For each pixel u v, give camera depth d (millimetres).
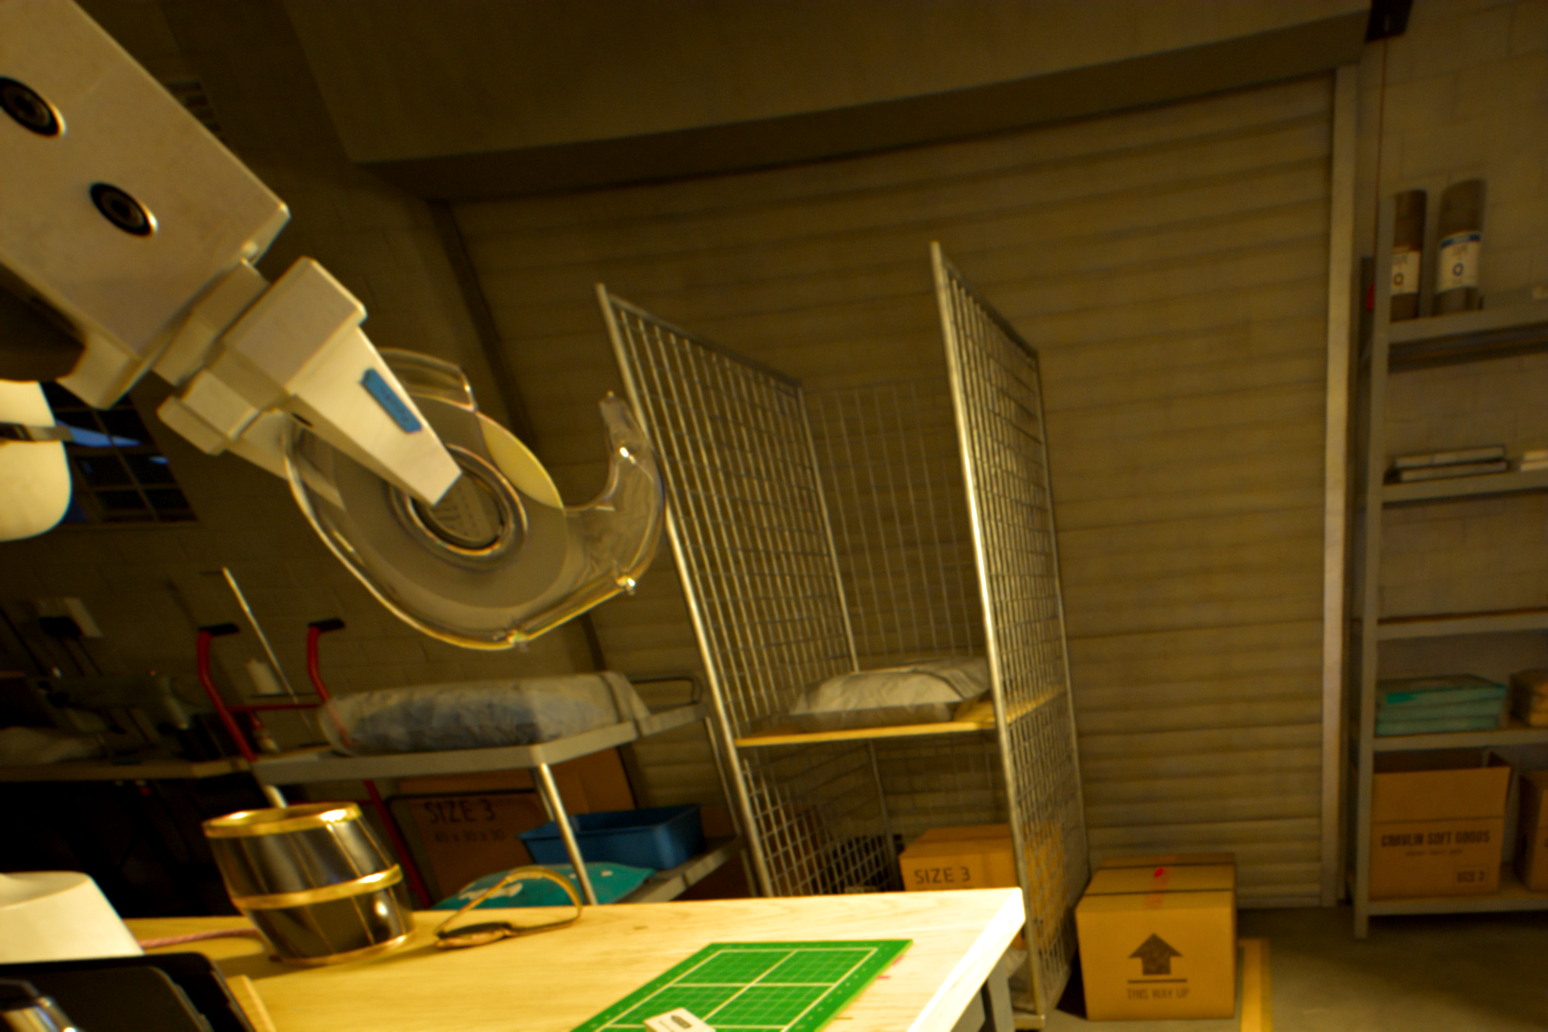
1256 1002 2485
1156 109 2326
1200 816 3079
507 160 2360
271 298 225
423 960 564
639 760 3238
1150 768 3026
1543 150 2293
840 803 3213
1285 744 2940
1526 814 2791
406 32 2247
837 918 575
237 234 229
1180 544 2731
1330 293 2388
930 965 486
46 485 387
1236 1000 2509
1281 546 2700
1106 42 2083
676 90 2217
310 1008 501
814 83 2177
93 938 399
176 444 3013
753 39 2160
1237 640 2822
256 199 230
